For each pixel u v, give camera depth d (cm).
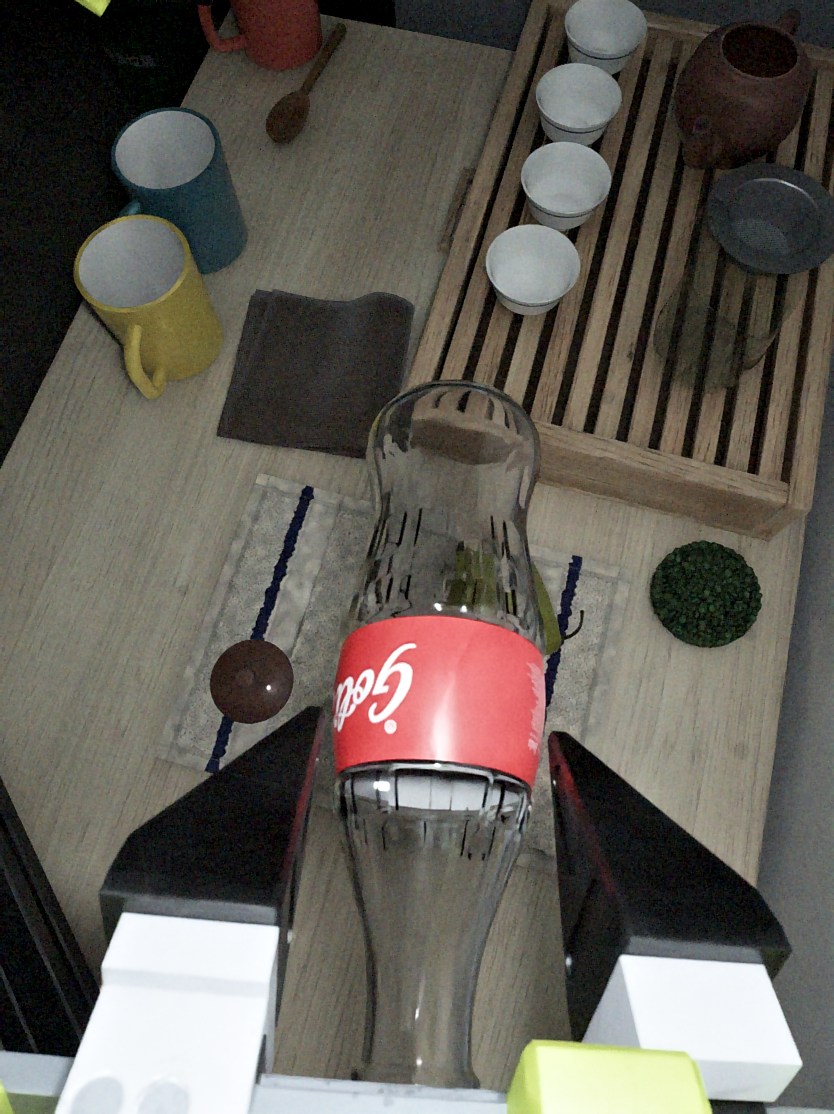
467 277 52.3
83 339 56.9
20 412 135.5
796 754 47.0
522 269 50.7
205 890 10.5
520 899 44.7
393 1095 9.6
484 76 64.5
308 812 14.3
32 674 49.1
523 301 46.6
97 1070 9.0
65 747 47.7
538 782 46.3
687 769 46.9
